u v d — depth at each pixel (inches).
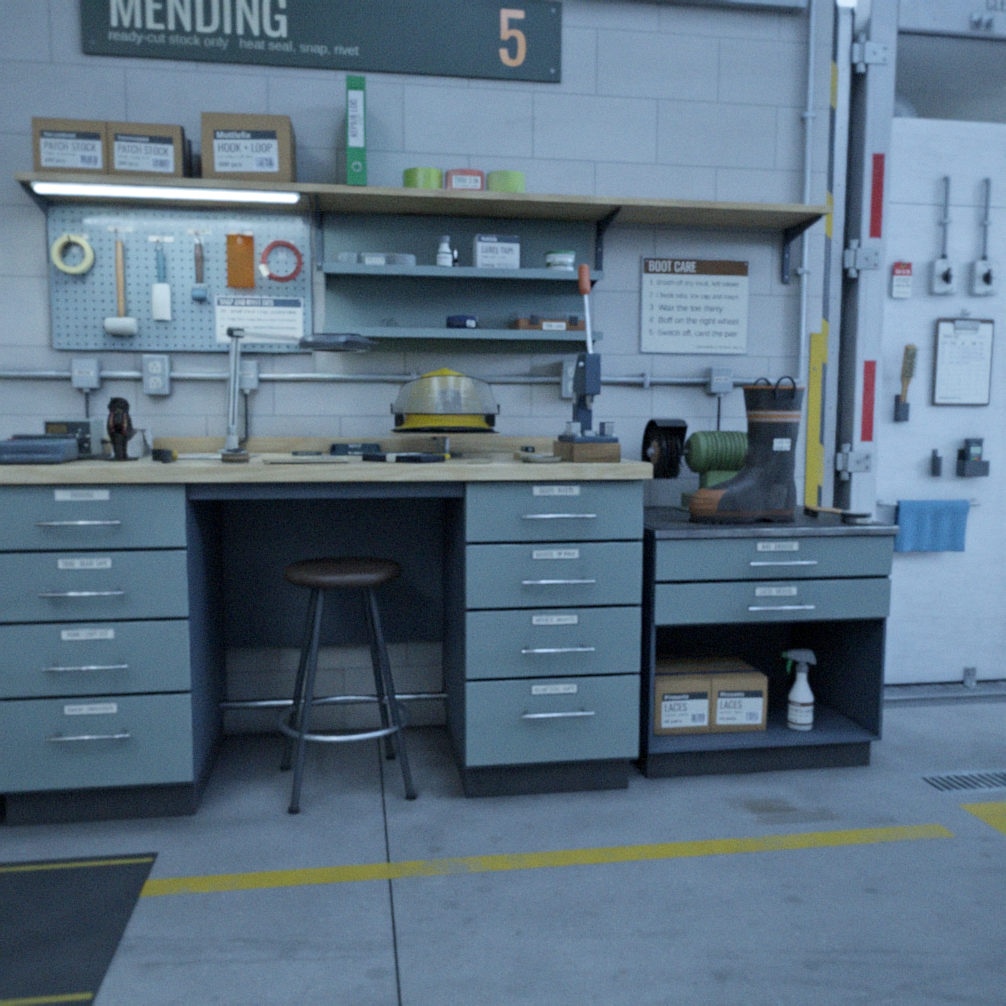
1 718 89.38
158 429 114.27
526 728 97.78
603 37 118.09
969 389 137.30
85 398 111.23
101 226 110.11
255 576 115.45
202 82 111.19
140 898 79.38
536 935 74.06
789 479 105.89
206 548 102.32
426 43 114.25
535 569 96.25
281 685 119.72
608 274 121.17
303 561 102.94
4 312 110.24
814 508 109.48
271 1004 65.31
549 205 110.66
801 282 124.48
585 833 91.99
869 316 129.90
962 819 95.55
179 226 111.47
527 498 95.38
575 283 120.21
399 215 115.91
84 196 107.08
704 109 121.03
